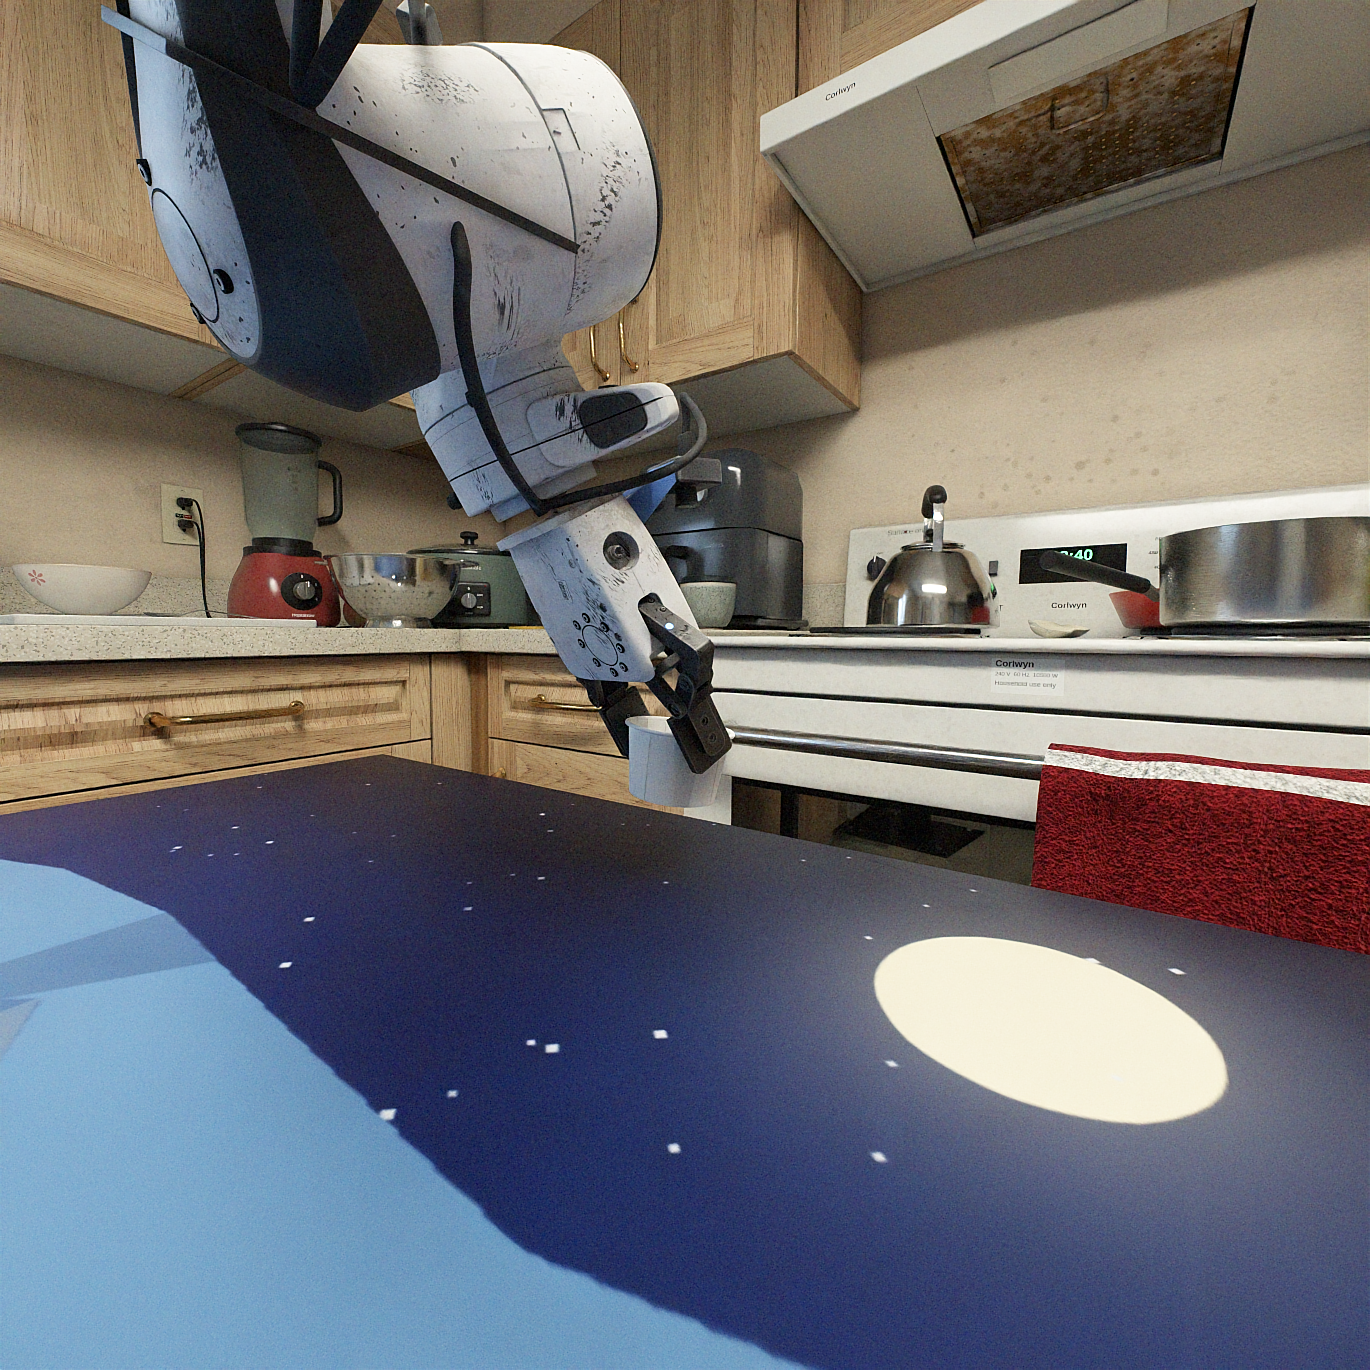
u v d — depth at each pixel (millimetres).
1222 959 319
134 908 372
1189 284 994
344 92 167
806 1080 232
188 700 787
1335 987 294
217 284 184
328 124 157
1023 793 584
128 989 288
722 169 1086
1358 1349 144
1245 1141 204
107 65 903
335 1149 199
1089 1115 215
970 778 609
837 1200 183
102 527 1169
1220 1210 179
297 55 145
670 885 411
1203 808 451
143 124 174
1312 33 730
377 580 1064
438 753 1074
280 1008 274
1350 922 411
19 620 697
